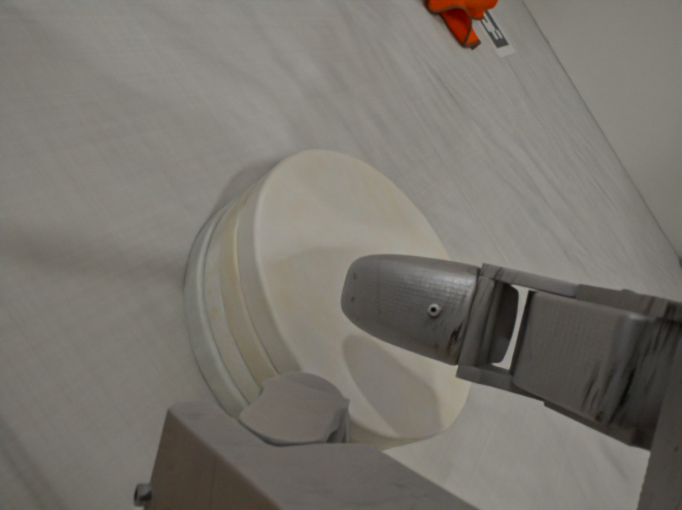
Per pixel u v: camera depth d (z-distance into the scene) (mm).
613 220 623
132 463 131
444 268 118
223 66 224
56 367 128
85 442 126
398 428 148
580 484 291
